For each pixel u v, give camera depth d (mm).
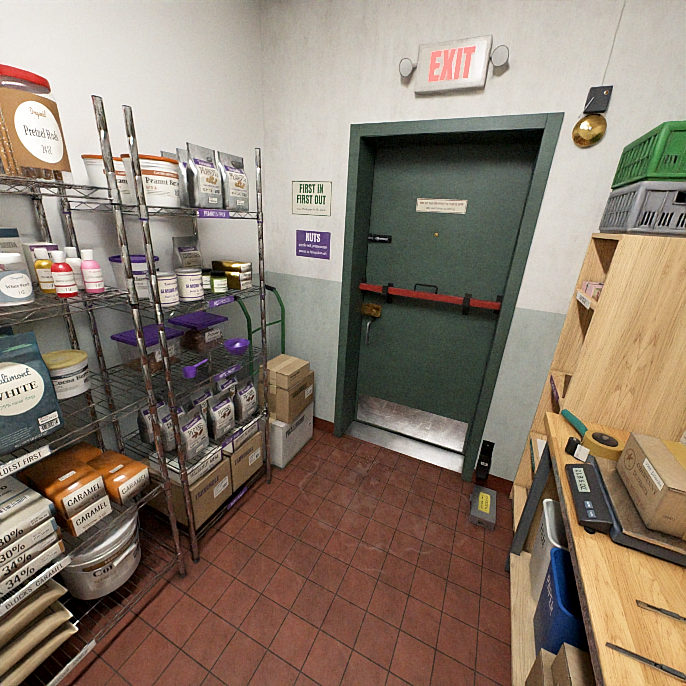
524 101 1490
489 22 1459
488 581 1591
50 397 924
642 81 1318
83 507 1077
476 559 1692
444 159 1914
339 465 2276
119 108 1319
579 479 968
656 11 1247
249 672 1226
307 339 2420
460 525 1878
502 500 2068
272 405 2127
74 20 1140
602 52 1340
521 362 1837
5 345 845
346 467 2262
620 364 1248
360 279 2269
